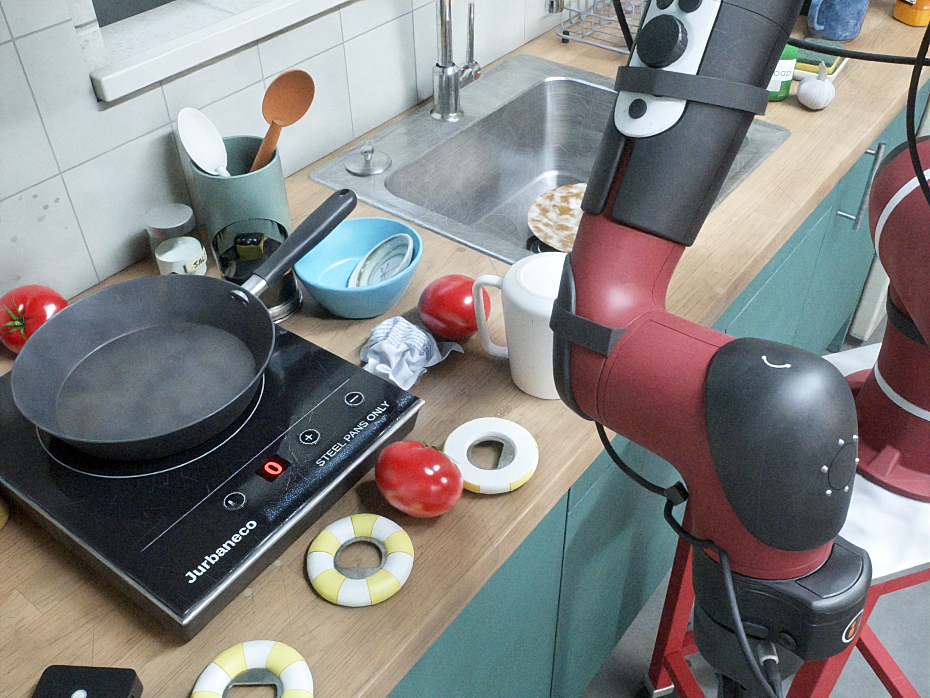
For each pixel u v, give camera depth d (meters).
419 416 0.894
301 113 1.015
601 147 0.570
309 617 0.722
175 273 0.990
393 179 1.269
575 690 1.416
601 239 0.560
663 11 0.539
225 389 0.837
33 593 0.744
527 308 0.832
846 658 0.984
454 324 0.944
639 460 1.183
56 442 0.796
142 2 1.093
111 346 0.888
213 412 0.749
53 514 0.734
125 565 0.694
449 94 1.353
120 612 0.729
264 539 0.711
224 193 1.018
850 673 1.644
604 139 0.569
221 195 1.020
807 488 0.475
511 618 1.014
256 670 0.680
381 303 0.989
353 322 1.010
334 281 1.053
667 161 0.540
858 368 1.107
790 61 1.369
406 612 0.724
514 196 1.534
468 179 1.416
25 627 0.720
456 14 1.419
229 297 0.893
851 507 0.942
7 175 0.930
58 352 0.852
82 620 0.724
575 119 1.528
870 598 0.904
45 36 0.904
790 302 1.564
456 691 0.962
